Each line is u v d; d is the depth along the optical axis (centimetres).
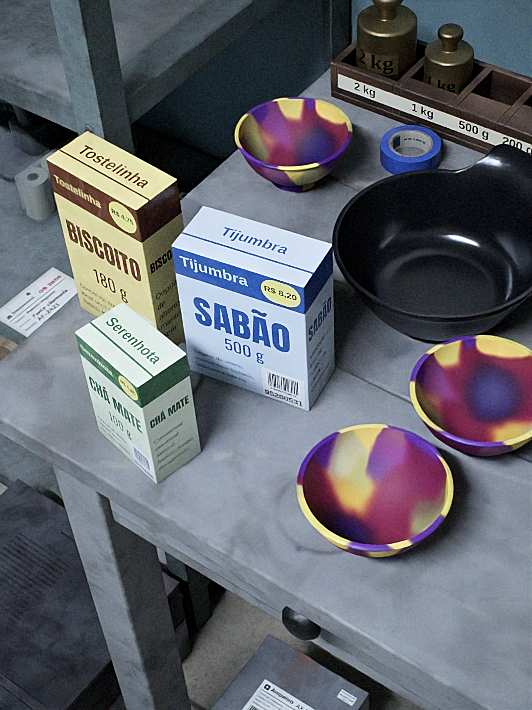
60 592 159.0
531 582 85.4
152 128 173.6
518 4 122.9
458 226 107.0
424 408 92.8
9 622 156.3
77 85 106.2
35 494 169.9
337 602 85.2
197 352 98.4
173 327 100.8
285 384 95.9
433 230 107.5
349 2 136.3
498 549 87.4
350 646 97.2
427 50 118.2
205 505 91.4
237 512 90.8
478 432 93.9
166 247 94.7
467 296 103.3
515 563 86.6
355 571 86.8
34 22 119.4
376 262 105.8
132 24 118.2
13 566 162.1
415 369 92.4
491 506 90.0
